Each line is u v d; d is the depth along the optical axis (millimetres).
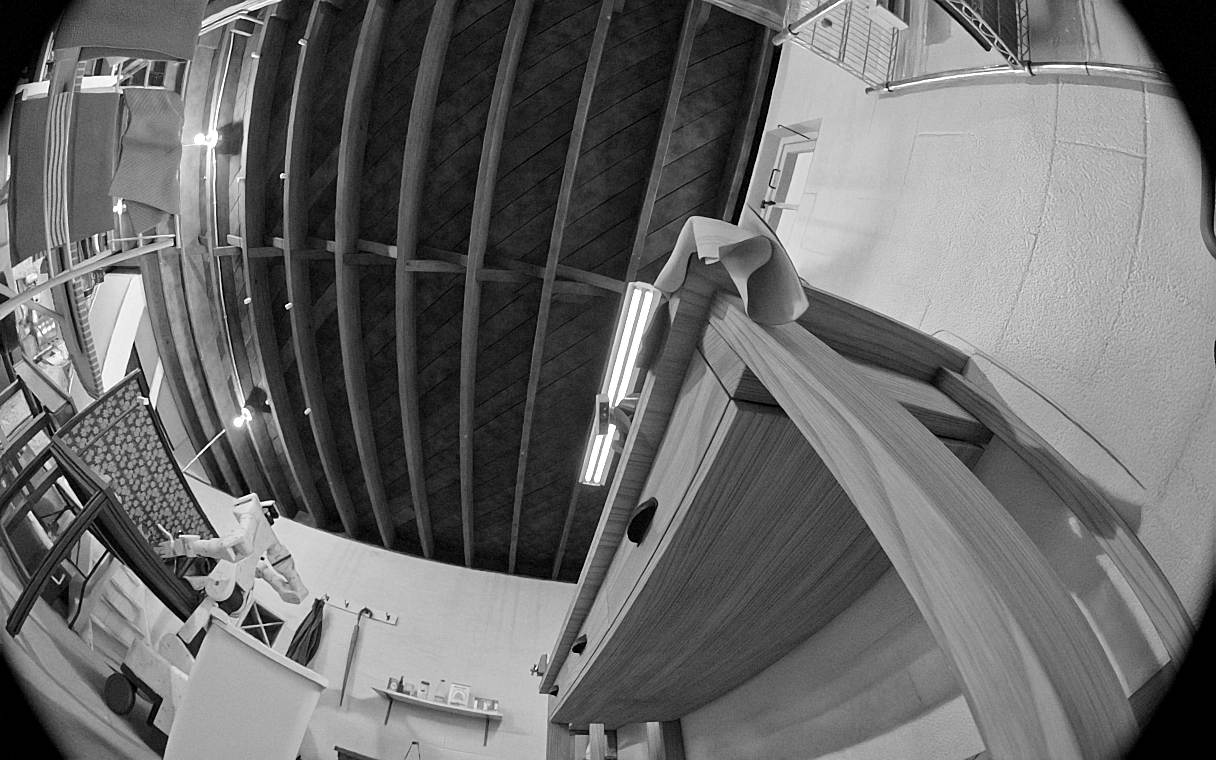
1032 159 271
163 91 223
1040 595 63
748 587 497
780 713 687
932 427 377
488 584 2891
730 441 344
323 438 2343
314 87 1262
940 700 309
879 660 491
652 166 1555
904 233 650
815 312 437
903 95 567
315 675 468
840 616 653
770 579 490
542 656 1296
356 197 1634
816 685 624
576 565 3308
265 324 1915
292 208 1522
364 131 1467
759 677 839
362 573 2596
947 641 83
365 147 1537
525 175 1696
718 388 371
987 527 104
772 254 295
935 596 99
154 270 1597
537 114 1537
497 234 1845
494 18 1243
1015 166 315
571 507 2604
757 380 333
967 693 61
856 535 451
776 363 273
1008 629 58
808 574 496
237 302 1905
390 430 2476
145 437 1020
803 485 383
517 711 1961
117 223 1282
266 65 1067
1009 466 358
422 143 1500
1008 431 327
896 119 615
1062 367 272
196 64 854
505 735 1775
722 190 1691
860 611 601
